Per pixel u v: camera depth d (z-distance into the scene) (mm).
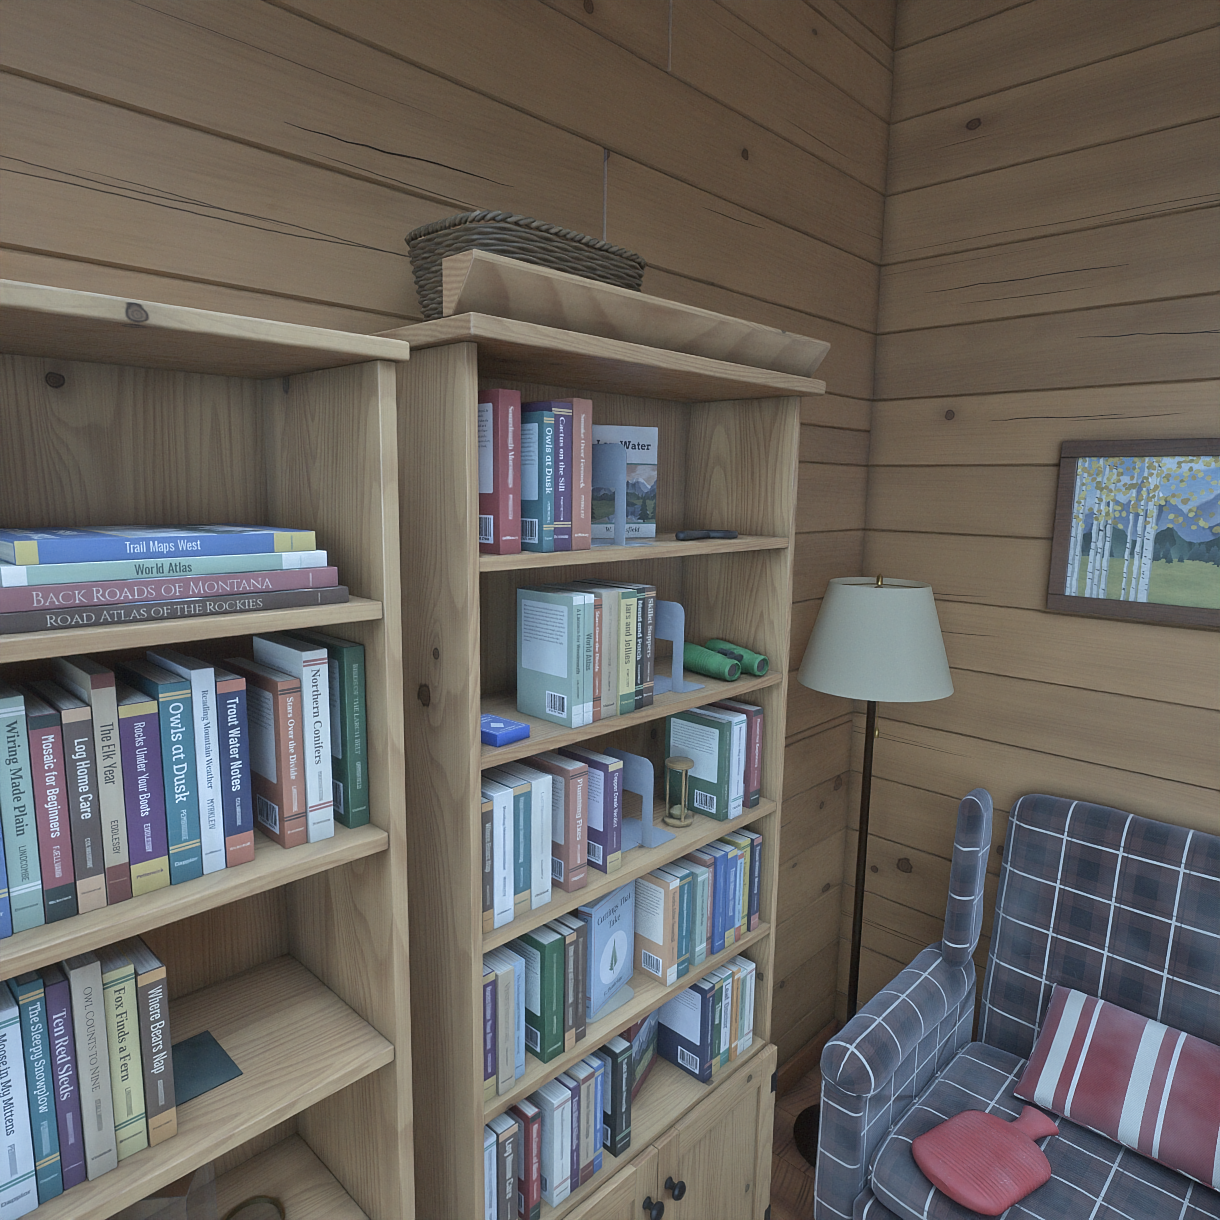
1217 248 1808
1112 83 1912
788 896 2375
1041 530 2111
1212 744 1903
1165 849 1884
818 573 2283
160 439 1022
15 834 747
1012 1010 2076
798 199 2006
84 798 782
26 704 785
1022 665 2176
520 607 1328
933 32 2175
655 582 1771
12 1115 767
